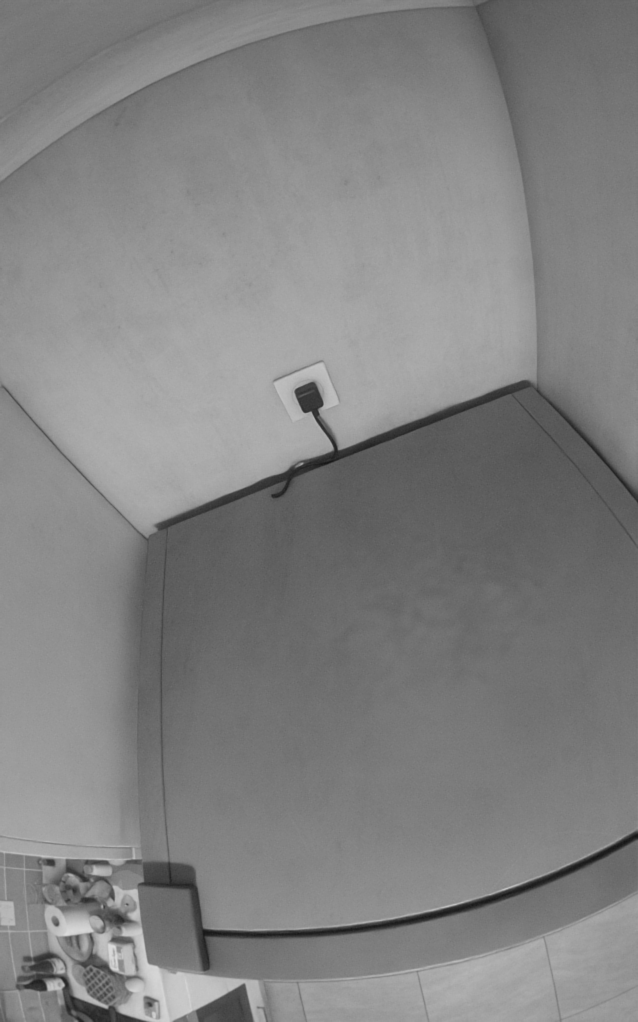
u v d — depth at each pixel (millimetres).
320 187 428
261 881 316
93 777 414
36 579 483
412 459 637
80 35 174
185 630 579
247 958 250
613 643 352
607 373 464
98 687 511
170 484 729
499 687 380
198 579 636
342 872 303
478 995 746
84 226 407
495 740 345
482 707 374
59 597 514
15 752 328
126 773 473
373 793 354
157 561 696
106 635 579
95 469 675
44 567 507
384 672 442
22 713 366
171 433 654
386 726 399
